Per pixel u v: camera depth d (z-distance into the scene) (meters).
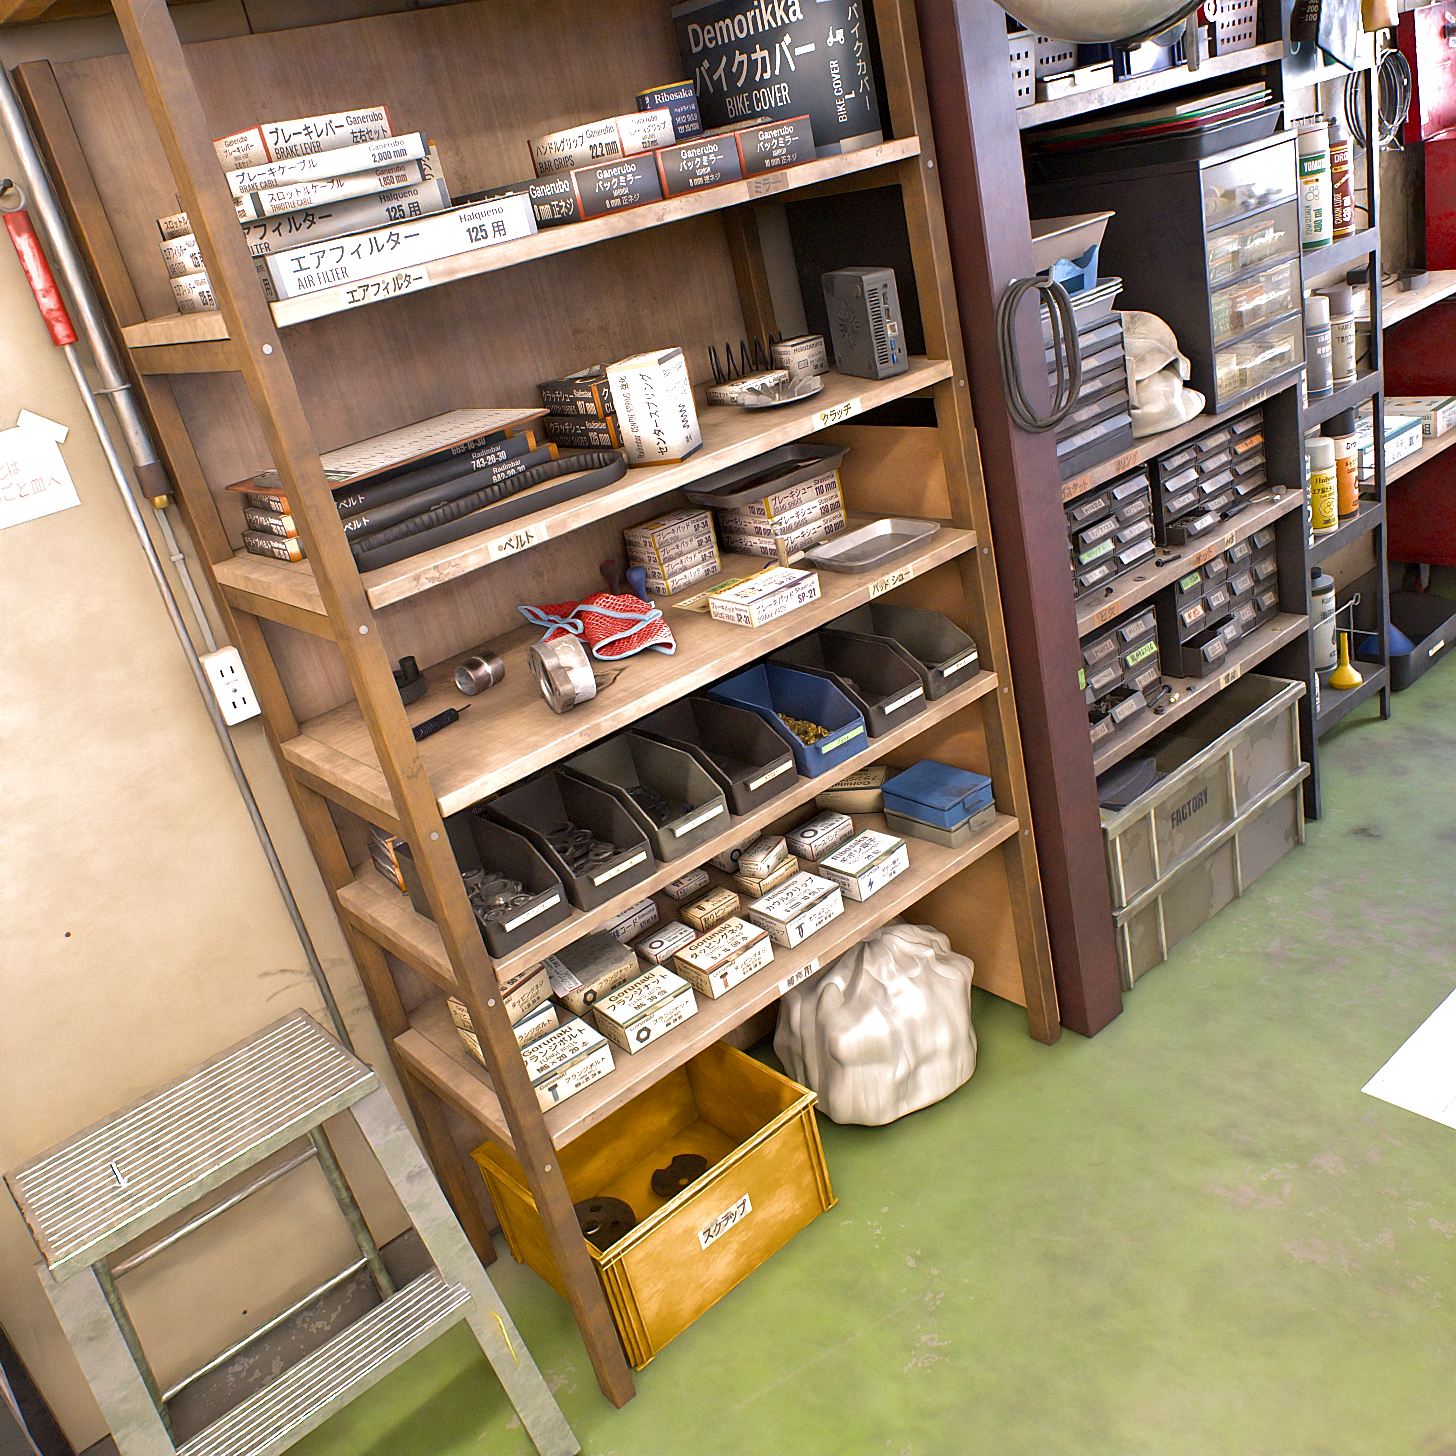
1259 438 2.320
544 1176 1.566
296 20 1.549
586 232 1.369
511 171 1.736
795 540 1.901
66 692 1.527
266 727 1.654
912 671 1.834
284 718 1.639
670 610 1.788
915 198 1.669
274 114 1.542
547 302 1.802
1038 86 1.965
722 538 1.973
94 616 1.531
